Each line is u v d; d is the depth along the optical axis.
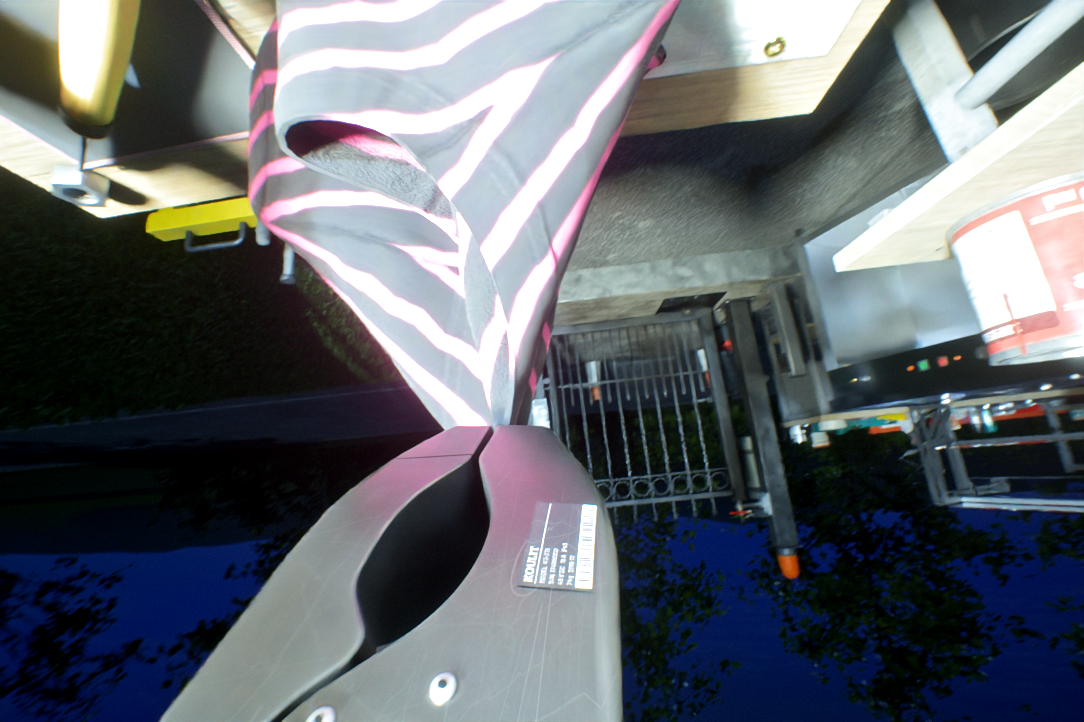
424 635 0.067
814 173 1.633
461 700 0.058
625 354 3.562
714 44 0.268
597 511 0.089
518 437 0.127
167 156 0.314
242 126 0.292
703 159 1.500
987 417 3.262
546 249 0.145
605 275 2.274
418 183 0.163
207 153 0.316
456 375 0.169
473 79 0.139
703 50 0.272
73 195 0.325
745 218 1.924
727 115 0.330
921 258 0.436
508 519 0.088
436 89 0.143
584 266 2.265
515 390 0.145
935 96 0.401
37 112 0.263
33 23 0.213
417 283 0.171
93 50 0.204
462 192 0.141
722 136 1.394
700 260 2.245
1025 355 0.323
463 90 0.140
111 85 0.225
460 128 0.141
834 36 0.269
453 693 0.059
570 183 0.144
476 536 0.124
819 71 0.296
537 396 2.487
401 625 0.095
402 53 0.143
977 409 3.275
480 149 0.139
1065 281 0.299
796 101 0.321
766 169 1.585
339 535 0.088
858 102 1.293
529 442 0.123
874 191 1.792
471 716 0.056
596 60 0.134
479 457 0.116
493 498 0.095
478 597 0.072
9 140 0.284
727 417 2.363
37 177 0.319
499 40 0.135
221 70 0.251
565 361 3.606
